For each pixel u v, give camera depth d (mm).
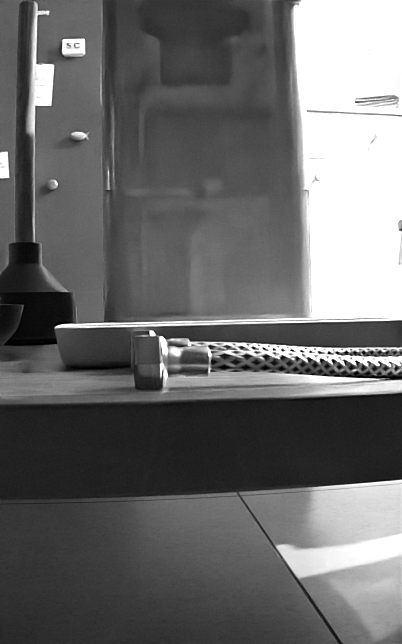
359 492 715
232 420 211
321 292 2214
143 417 209
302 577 487
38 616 425
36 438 205
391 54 2676
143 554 547
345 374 338
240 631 402
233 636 396
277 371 336
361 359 339
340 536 576
